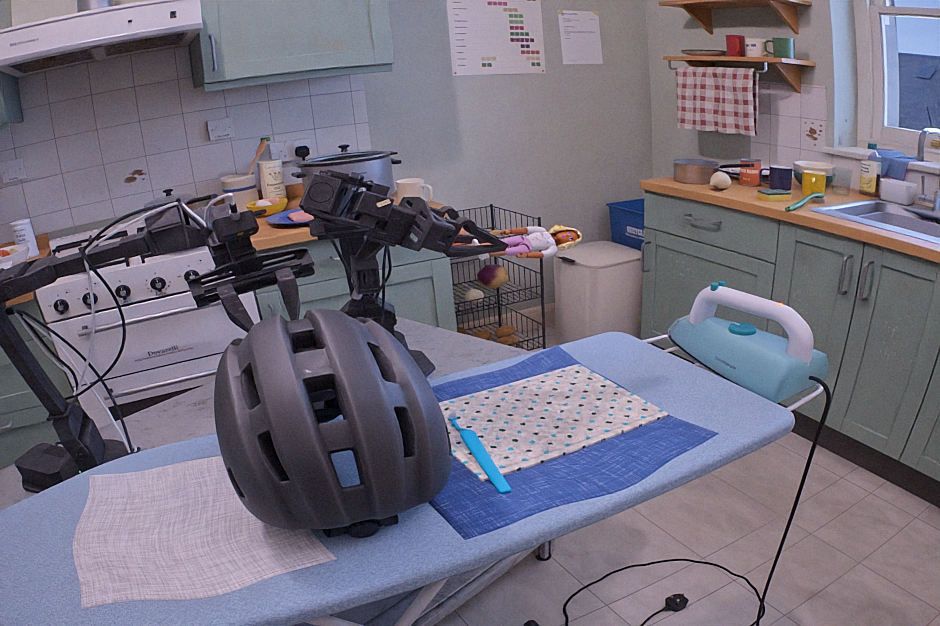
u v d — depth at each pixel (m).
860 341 1.653
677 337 1.009
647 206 2.289
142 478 0.707
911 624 1.156
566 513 0.627
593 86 2.678
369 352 0.579
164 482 0.700
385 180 2.077
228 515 0.642
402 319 1.551
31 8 1.550
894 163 1.864
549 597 1.461
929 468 1.508
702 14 2.285
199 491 0.684
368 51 1.891
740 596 1.380
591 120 2.750
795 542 1.539
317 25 1.785
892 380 1.588
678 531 1.655
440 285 2.084
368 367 0.556
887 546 1.447
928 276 1.394
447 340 1.419
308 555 0.580
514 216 2.785
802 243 1.749
